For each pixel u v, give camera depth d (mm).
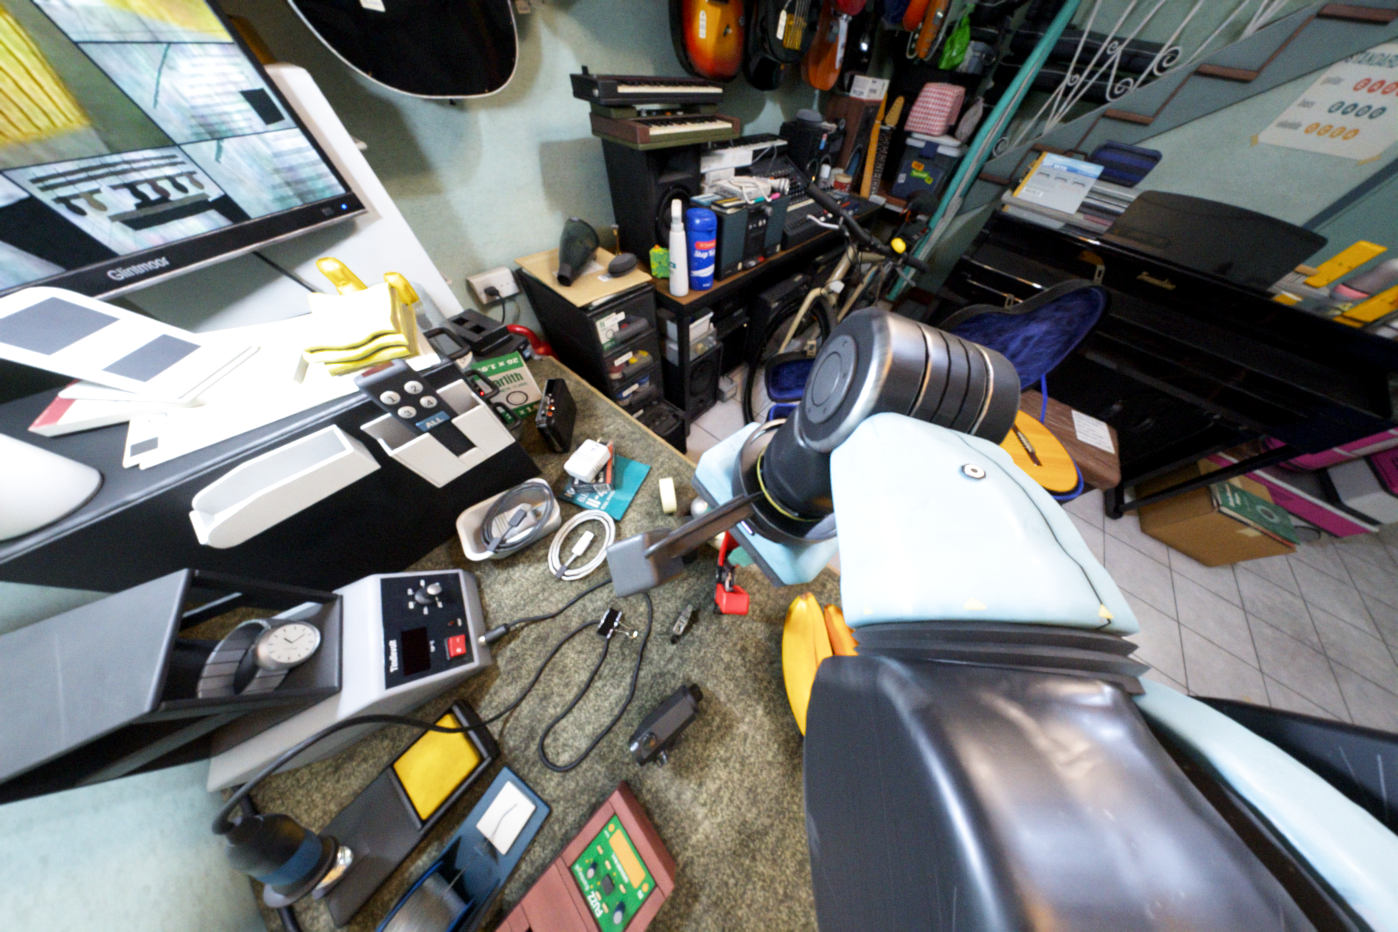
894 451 65
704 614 405
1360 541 1641
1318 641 1283
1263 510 1288
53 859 196
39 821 201
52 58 251
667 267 985
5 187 249
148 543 214
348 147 439
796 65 1321
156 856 226
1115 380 1434
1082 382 1514
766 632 400
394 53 476
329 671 252
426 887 230
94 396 221
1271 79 1295
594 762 314
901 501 59
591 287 843
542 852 276
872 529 62
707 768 320
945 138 1754
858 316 85
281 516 234
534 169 841
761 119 1347
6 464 168
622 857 260
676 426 1190
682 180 924
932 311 1491
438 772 278
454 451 334
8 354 193
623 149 835
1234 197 1523
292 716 236
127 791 238
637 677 359
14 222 256
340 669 255
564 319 940
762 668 376
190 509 221
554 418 466
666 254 952
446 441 321
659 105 993
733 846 290
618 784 303
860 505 68
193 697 222
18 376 416
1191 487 1290
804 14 841
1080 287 780
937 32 1829
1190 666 1173
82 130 270
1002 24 1932
